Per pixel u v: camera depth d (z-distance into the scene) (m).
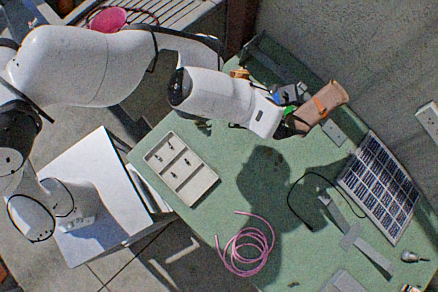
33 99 0.249
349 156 0.754
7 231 1.405
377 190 0.711
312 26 0.657
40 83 0.240
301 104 0.595
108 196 0.812
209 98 0.417
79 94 0.287
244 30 0.798
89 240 0.777
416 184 0.731
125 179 0.824
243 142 0.768
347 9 0.507
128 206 0.804
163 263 1.384
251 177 0.745
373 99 0.673
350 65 0.655
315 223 0.710
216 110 0.436
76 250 0.767
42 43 0.222
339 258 0.682
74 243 0.773
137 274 1.366
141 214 0.798
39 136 1.569
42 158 1.532
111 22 0.811
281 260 0.688
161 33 0.381
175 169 0.749
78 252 0.766
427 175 0.648
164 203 1.316
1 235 1.395
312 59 0.778
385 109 0.655
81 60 0.262
